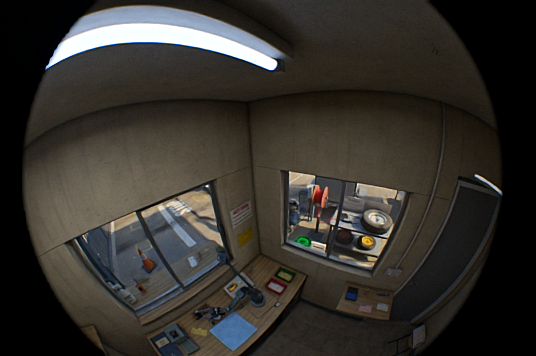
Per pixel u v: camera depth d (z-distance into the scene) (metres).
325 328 1.050
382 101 0.590
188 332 0.661
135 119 0.556
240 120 1.159
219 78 0.517
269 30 0.210
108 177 0.479
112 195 0.503
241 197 1.313
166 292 0.834
